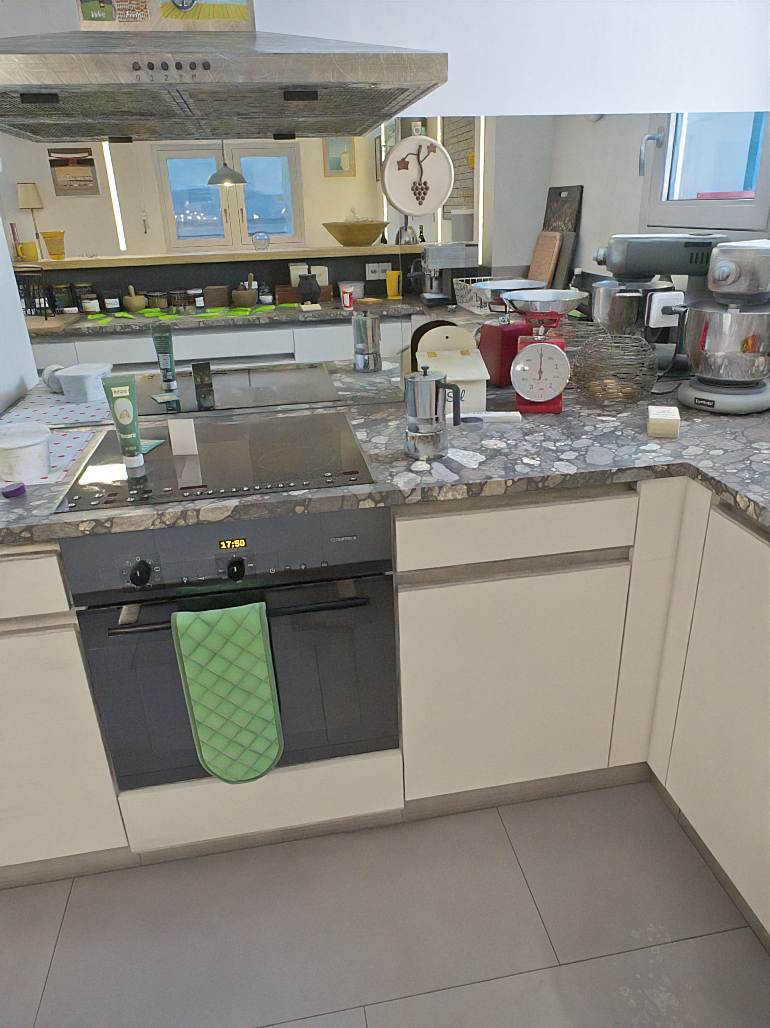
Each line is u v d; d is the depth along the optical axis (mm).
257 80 1107
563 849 1629
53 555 1246
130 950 1439
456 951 1415
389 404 1850
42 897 1557
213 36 1202
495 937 1440
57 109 1348
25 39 1133
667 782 1619
